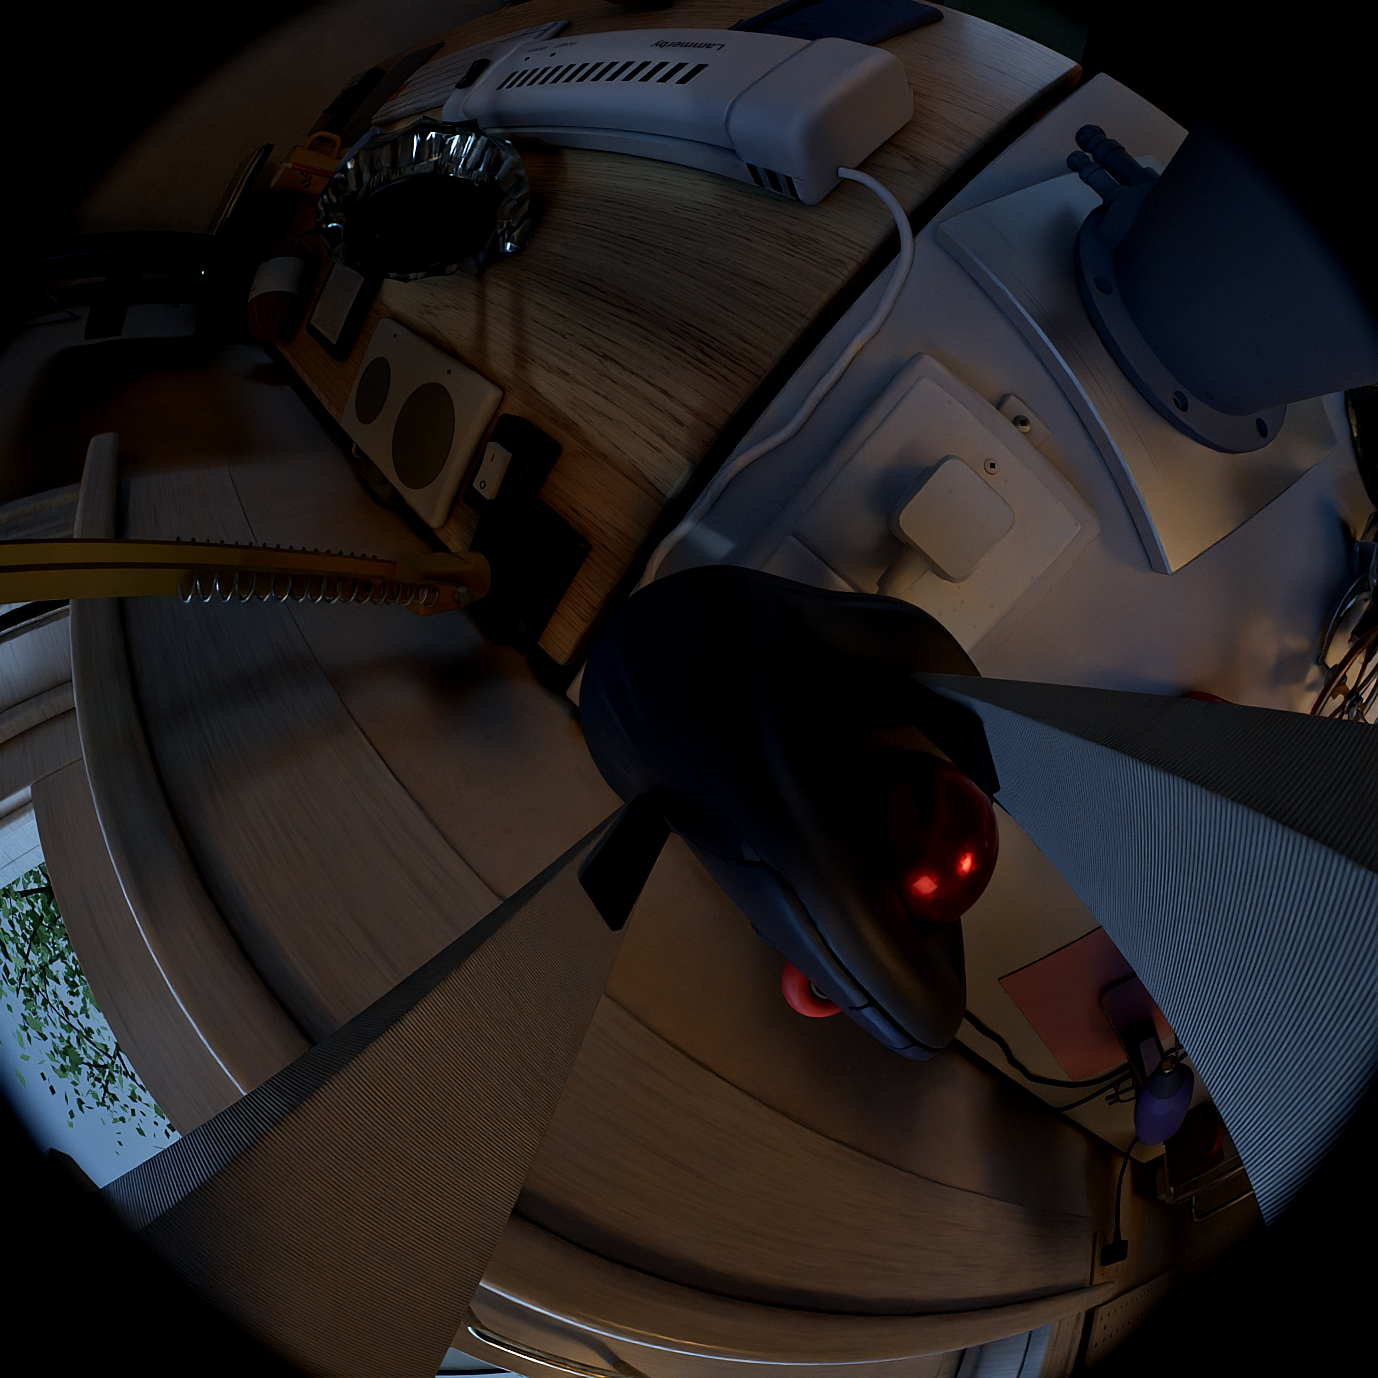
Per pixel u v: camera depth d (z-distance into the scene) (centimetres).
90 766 5.5
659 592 8.9
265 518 22.4
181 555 8.7
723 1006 20.5
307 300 29.3
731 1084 17.0
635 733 8.3
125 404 14.1
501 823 21.2
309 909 11.2
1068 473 13.1
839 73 5.5
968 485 11.1
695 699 7.0
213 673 13.3
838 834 5.7
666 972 20.4
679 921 23.3
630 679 8.7
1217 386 5.9
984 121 6.9
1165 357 7.3
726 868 6.4
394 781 17.1
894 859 6.2
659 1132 12.3
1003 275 10.1
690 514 19.9
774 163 10.7
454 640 27.9
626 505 23.0
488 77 8.7
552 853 21.8
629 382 20.7
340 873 12.9
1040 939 19.0
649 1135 12.1
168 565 6.9
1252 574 9.4
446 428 24.4
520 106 10.3
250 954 8.6
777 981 23.7
